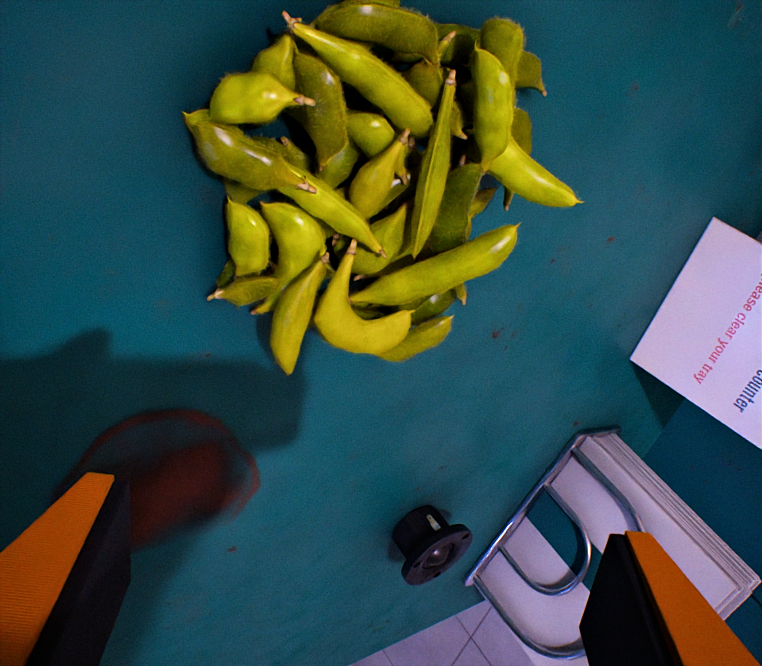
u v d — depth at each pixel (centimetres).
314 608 46.8
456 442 42.9
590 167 33.2
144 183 22.1
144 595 35.8
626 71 30.4
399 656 127.6
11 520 27.9
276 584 42.1
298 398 32.5
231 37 20.7
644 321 46.0
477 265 25.1
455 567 55.3
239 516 35.8
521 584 55.2
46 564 8.7
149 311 25.2
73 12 18.2
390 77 20.3
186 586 37.2
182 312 26.0
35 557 8.8
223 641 43.1
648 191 37.0
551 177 24.1
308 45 20.6
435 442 41.6
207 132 20.2
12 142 19.3
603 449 51.5
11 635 7.8
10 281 21.8
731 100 35.8
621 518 49.9
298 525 39.3
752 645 79.6
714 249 42.7
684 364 46.0
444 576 55.2
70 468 27.8
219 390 29.5
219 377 29.0
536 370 42.5
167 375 27.5
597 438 52.0
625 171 34.8
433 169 22.4
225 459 32.5
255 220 22.8
